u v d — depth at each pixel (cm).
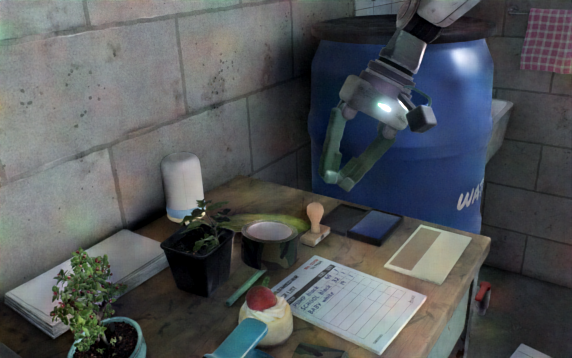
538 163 204.3
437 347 74.4
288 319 69.1
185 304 78.3
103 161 92.9
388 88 58.9
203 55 108.7
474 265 84.4
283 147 141.0
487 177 219.4
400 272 83.5
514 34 193.2
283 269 86.1
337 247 91.9
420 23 57.9
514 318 198.2
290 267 86.6
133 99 95.8
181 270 79.0
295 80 139.5
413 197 118.0
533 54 184.2
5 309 78.7
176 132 106.6
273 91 132.1
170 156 96.0
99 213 94.3
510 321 196.8
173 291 81.6
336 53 117.3
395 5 181.7
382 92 59.7
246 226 88.6
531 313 200.4
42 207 84.4
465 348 99.8
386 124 63.0
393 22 127.5
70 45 82.9
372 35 107.2
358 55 112.6
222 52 113.4
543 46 180.8
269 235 91.7
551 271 216.1
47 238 86.2
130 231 96.9
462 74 109.4
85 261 57.6
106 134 92.3
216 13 109.4
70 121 85.7
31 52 77.6
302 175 152.4
